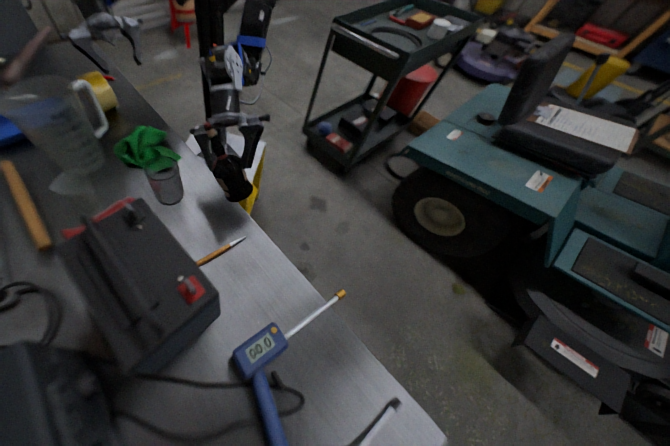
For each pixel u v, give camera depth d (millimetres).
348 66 2676
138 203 402
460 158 1173
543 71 1011
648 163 2025
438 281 1397
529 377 1161
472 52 2619
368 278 1389
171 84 2344
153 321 274
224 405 390
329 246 1487
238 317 462
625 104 2244
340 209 1639
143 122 750
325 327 459
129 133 721
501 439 1034
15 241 524
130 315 308
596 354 983
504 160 1152
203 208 590
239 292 487
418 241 1491
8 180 574
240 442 367
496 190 1051
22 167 635
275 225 1551
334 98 2336
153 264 350
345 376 418
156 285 335
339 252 1469
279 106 2229
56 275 489
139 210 392
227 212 587
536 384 1147
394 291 1355
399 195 1442
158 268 348
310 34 3068
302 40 2968
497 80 2483
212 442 366
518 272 1222
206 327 443
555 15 3069
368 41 1133
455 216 1315
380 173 1836
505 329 1273
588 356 980
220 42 783
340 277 1385
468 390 1122
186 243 539
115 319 310
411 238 1542
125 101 803
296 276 509
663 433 1002
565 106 1210
